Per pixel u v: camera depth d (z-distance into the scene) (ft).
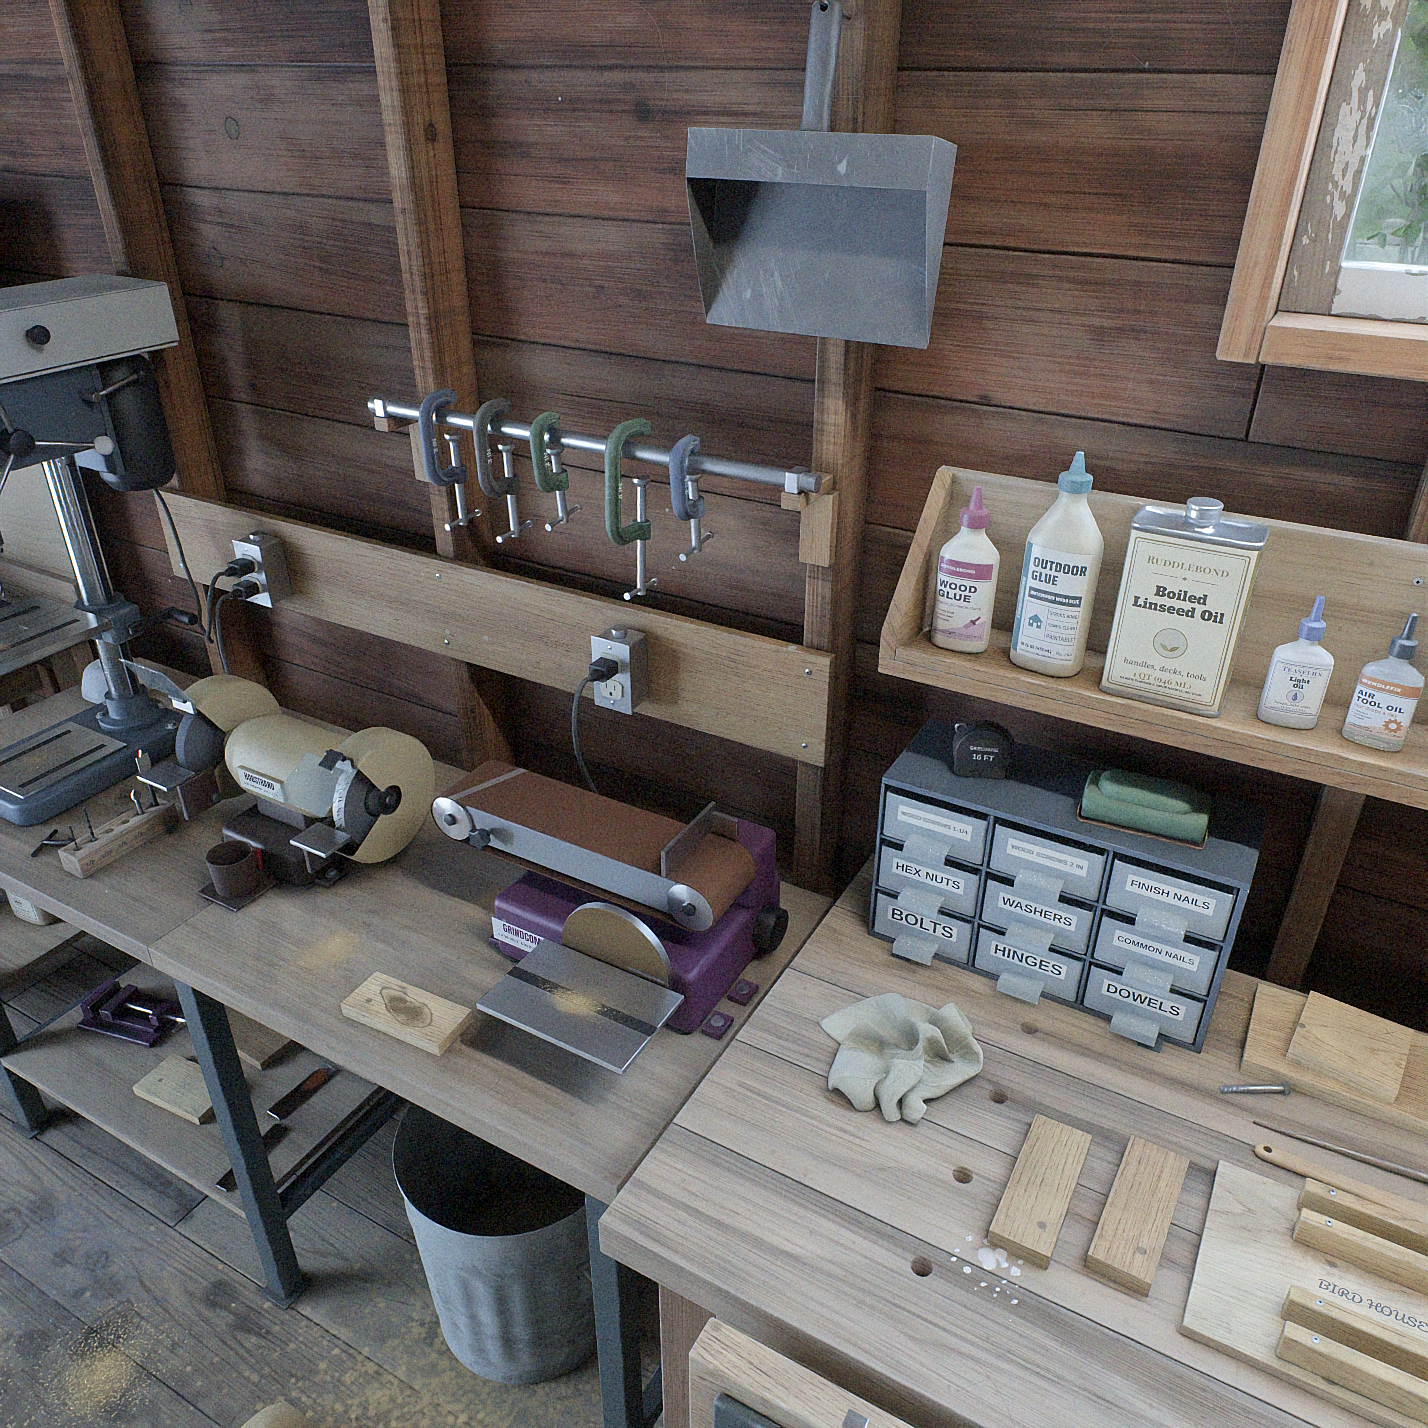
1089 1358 3.072
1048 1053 4.015
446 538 5.524
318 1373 5.977
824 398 4.219
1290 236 3.359
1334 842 3.991
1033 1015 4.175
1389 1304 3.168
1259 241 3.323
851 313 3.856
